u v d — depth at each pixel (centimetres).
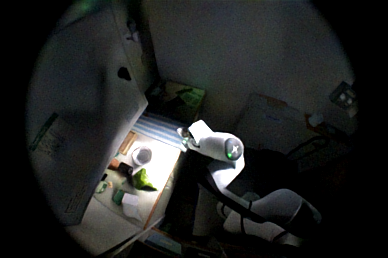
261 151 167.7
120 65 33.2
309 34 48.6
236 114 135.8
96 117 30.8
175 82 129.4
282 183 151.7
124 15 58.3
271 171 162.5
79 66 21.1
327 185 97.2
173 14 71.6
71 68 19.3
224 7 58.7
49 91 16.0
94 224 37.9
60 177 21.2
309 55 58.2
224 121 154.7
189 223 127.7
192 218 114.5
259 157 167.7
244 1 51.7
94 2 16.6
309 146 126.9
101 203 65.3
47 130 17.2
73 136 24.4
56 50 14.5
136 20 69.1
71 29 15.4
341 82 56.1
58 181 20.5
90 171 32.1
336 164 95.1
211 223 74.2
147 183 70.5
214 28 72.2
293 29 51.8
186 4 63.6
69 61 18.3
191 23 74.1
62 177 21.9
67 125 22.2
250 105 99.9
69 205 23.6
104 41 24.6
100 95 30.0
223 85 110.5
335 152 98.0
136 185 64.7
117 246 33.5
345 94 55.5
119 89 36.5
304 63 64.0
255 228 39.0
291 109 95.8
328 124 84.7
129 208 59.6
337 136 80.9
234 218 48.0
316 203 101.3
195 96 117.9
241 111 128.9
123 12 56.4
